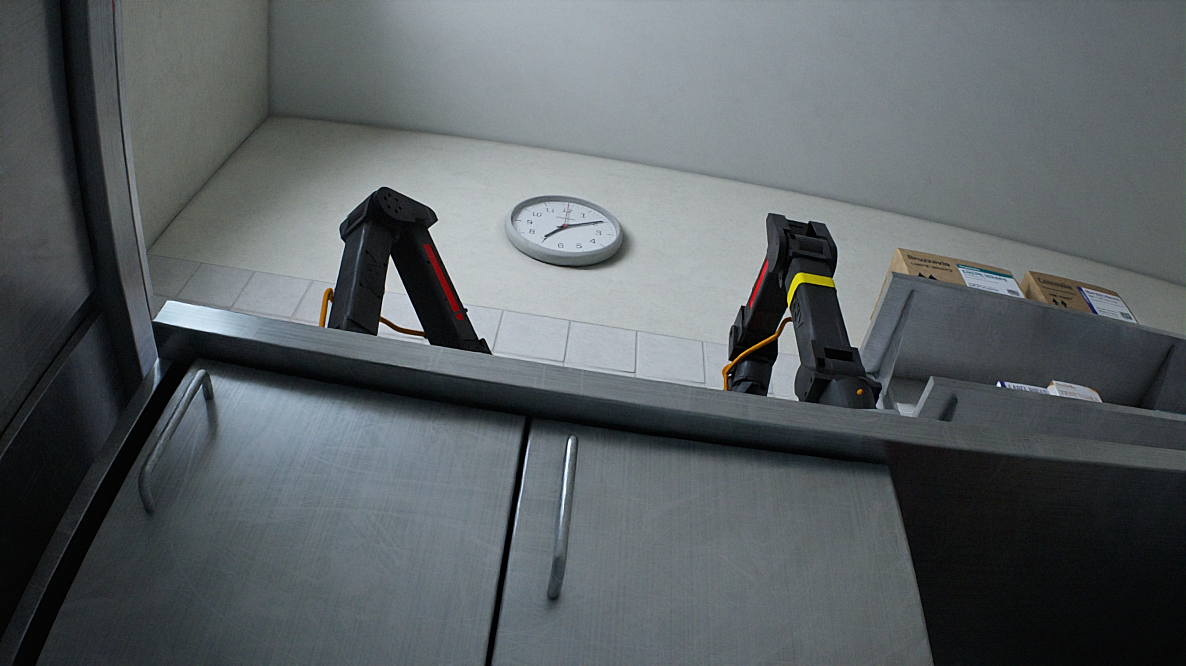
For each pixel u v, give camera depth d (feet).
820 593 2.095
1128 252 8.731
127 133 4.286
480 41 7.851
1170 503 2.675
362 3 7.625
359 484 2.159
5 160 1.654
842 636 1.987
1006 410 4.924
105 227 2.175
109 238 2.198
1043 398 4.878
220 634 1.700
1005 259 8.363
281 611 1.794
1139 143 7.871
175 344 2.431
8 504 1.837
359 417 2.357
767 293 4.085
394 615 1.855
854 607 2.067
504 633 1.872
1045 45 7.372
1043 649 3.296
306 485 2.119
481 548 2.064
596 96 8.155
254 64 7.645
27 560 1.935
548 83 8.095
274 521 2.002
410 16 7.706
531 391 2.450
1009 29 7.329
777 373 6.143
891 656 1.945
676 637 1.933
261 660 1.675
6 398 1.804
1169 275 8.864
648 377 5.885
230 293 5.880
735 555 2.168
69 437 2.195
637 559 2.114
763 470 2.443
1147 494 2.641
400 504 2.132
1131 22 7.045
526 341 5.993
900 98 7.922
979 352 6.126
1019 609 3.078
